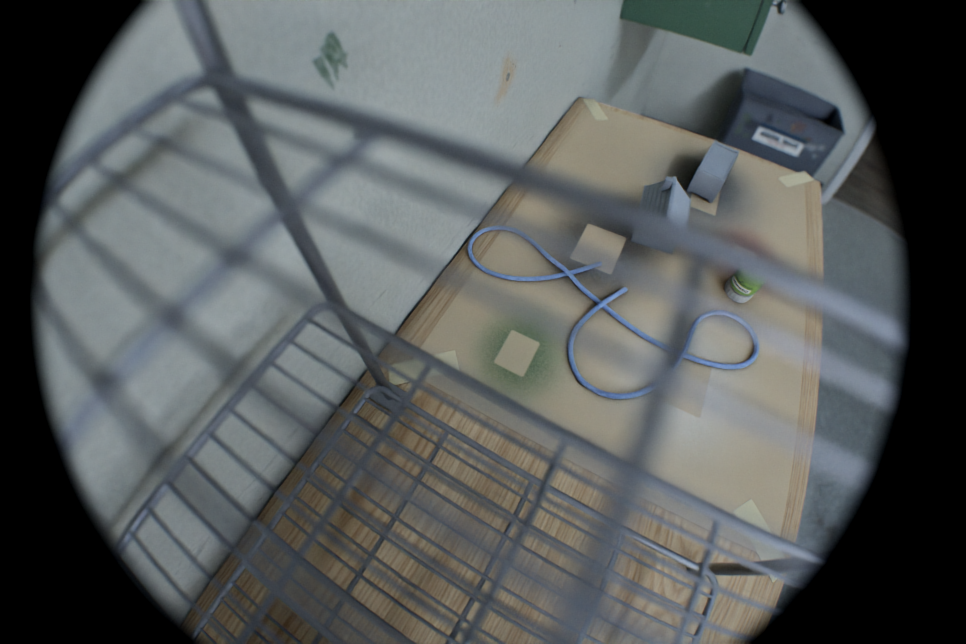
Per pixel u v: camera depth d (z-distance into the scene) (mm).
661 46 1654
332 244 285
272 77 185
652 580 296
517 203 549
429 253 436
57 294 132
